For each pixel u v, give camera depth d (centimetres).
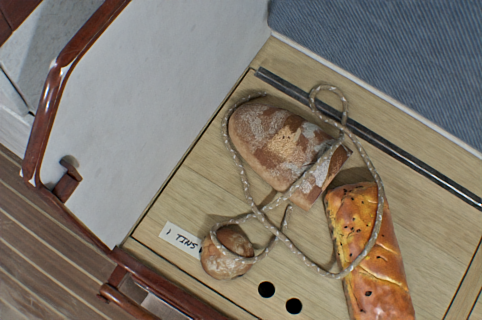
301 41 105.0
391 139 114.2
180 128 98.0
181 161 110.5
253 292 102.1
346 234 100.0
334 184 110.2
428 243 106.8
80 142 62.5
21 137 98.5
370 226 98.8
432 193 110.5
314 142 105.4
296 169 103.6
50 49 72.4
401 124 115.5
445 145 114.4
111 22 52.9
